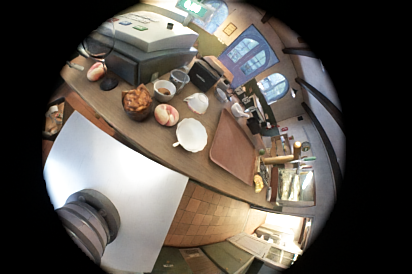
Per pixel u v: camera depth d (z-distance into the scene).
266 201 0.735
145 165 0.261
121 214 0.172
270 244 0.847
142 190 0.236
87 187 0.129
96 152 0.171
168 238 0.820
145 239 0.181
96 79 0.121
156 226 0.222
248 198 0.452
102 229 0.078
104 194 0.160
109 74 0.155
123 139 0.848
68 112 0.232
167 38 0.133
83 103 0.514
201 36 1.507
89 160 0.152
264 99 2.557
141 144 0.205
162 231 0.225
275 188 0.787
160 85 0.223
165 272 0.278
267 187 0.777
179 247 0.838
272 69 1.482
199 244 1.020
